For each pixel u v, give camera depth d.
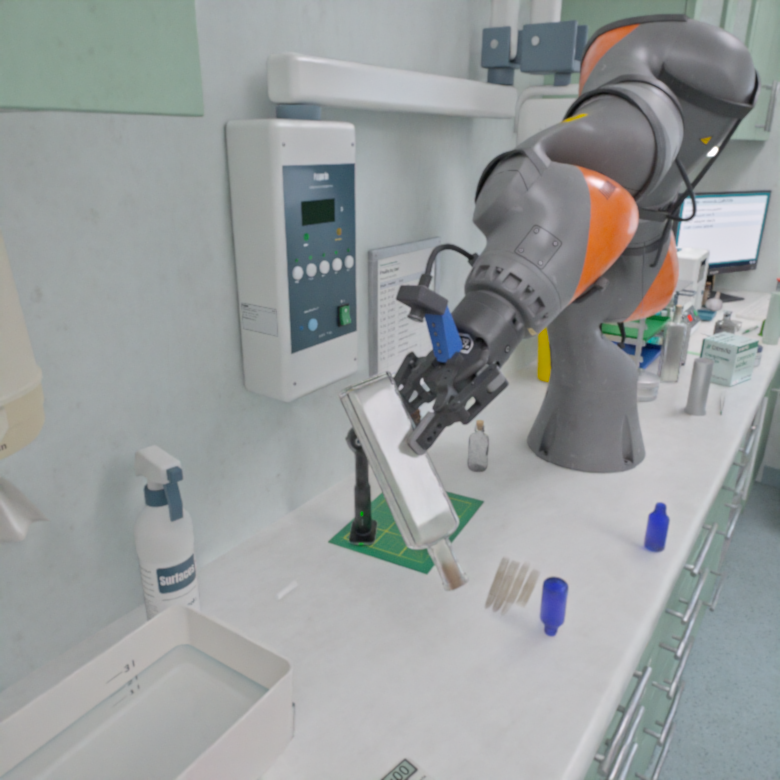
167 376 0.875
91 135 0.725
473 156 1.417
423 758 0.693
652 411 1.595
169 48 0.419
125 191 0.771
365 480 1.032
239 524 1.048
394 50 1.124
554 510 1.163
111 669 0.702
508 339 0.651
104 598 0.864
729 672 1.987
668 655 1.434
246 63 0.876
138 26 0.400
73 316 0.750
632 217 0.700
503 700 0.766
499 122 1.481
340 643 0.851
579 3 1.527
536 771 0.680
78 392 0.774
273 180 0.841
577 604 0.927
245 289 0.925
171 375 0.880
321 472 1.200
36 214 0.694
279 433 1.083
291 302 0.903
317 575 0.983
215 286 0.910
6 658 0.768
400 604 0.923
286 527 1.104
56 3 0.359
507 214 0.679
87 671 0.677
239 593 0.942
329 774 0.675
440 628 0.879
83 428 0.789
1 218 0.666
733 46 0.859
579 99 0.809
